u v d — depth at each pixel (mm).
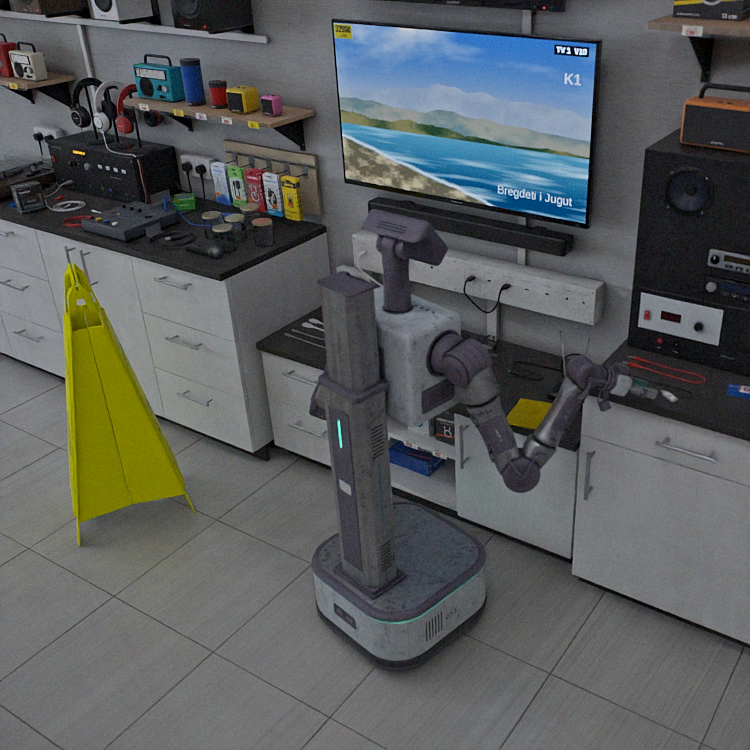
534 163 2678
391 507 2364
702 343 2462
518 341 3146
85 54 3704
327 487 3314
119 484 3025
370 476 2254
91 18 3612
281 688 2485
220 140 3517
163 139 3697
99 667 2558
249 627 2691
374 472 2260
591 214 2672
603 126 2619
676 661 2556
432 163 2881
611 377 2195
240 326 3139
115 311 3464
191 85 3218
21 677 2529
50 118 4053
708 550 2439
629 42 2469
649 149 2300
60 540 3059
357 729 2362
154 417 3093
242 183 3387
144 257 3174
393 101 2858
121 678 2521
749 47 2306
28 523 3143
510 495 2849
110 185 3666
